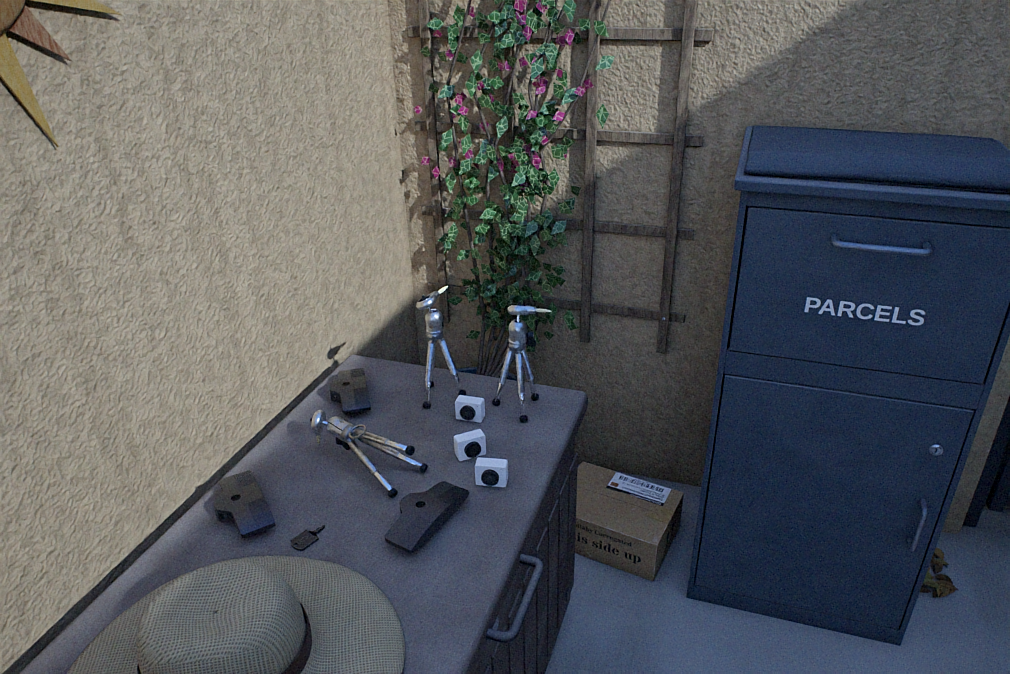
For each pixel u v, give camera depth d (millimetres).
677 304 1807
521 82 1682
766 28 1466
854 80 1456
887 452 1357
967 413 1272
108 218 1037
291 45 1381
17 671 987
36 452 975
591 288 1865
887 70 1429
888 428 1334
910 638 1570
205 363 1275
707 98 1565
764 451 1443
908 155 1166
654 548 1687
